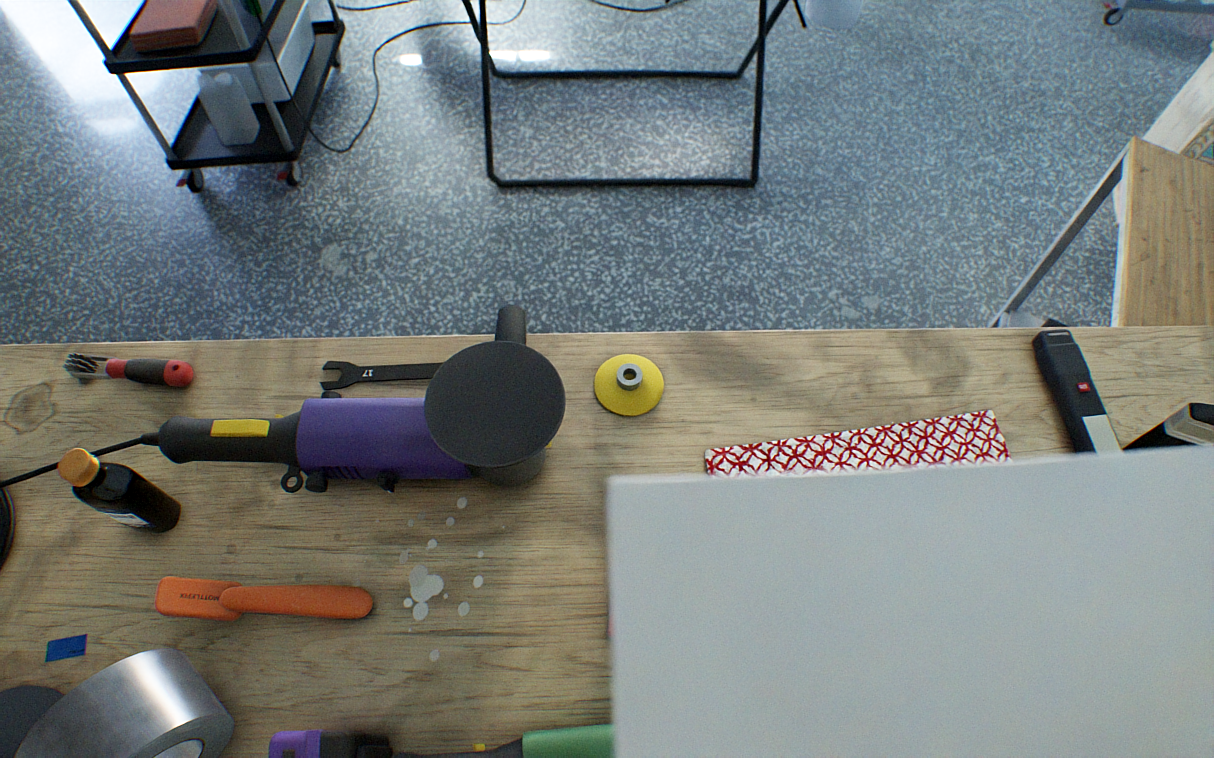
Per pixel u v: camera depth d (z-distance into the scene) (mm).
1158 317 1024
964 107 2437
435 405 604
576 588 645
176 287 1919
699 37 2589
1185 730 143
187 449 647
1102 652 153
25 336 1816
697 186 2160
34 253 1982
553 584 646
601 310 1905
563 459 714
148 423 718
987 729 144
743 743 143
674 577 163
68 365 717
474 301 1912
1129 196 1181
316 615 596
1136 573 163
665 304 1921
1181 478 177
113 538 647
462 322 1875
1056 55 2673
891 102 2426
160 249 1995
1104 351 800
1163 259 1091
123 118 2326
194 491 679
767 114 2356
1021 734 143
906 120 2376
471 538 667
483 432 592
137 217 2064
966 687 149
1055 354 758
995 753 141
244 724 564
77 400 729
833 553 167
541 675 602
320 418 646
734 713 147
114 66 1674
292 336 1839
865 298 1950
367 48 2527
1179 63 2710
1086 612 158
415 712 580
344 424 644
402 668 600
